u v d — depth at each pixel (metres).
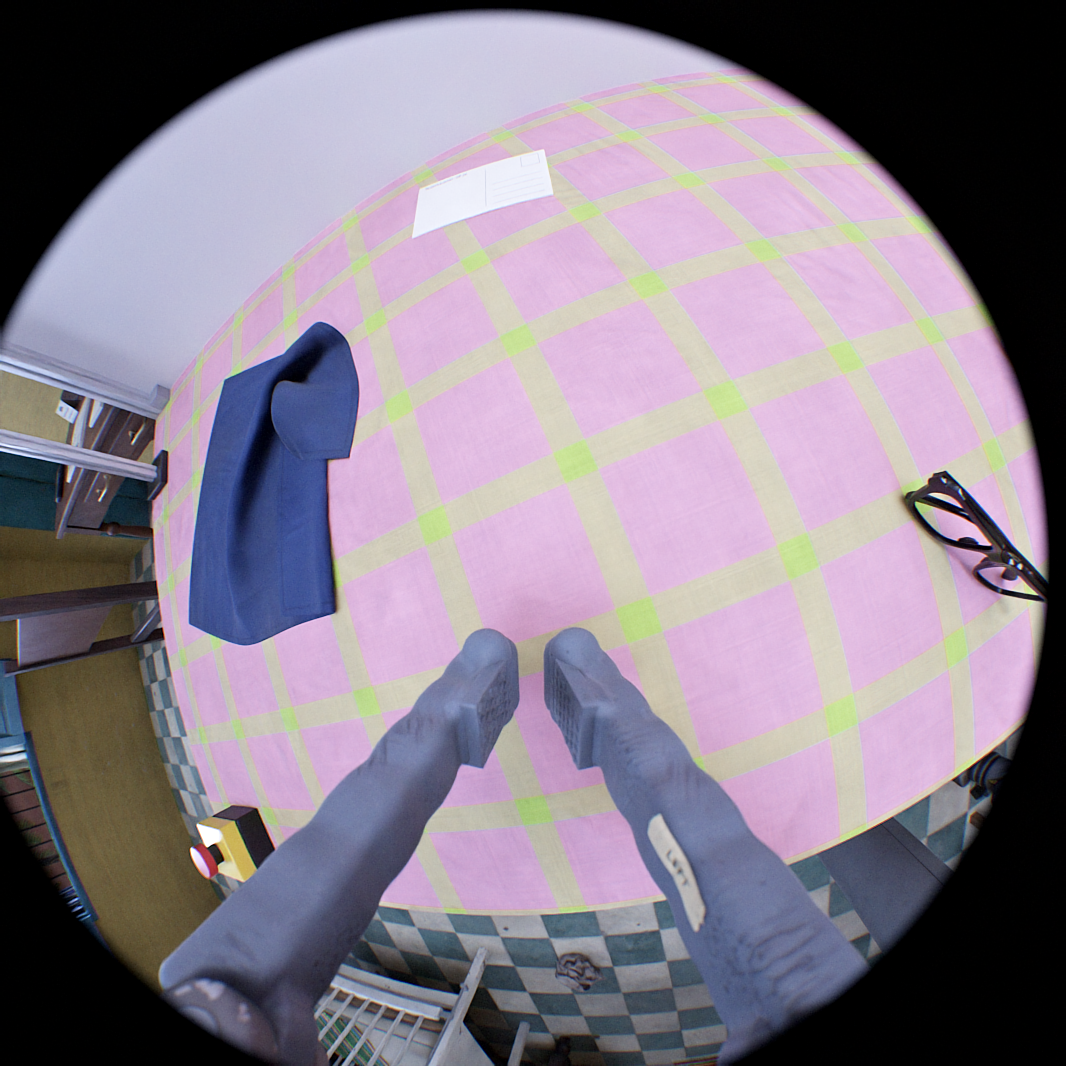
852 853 0.282
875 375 0.142
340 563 0.257
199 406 0.362
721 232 0.174
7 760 0.758
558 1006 0.796
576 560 0.202
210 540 0.323
